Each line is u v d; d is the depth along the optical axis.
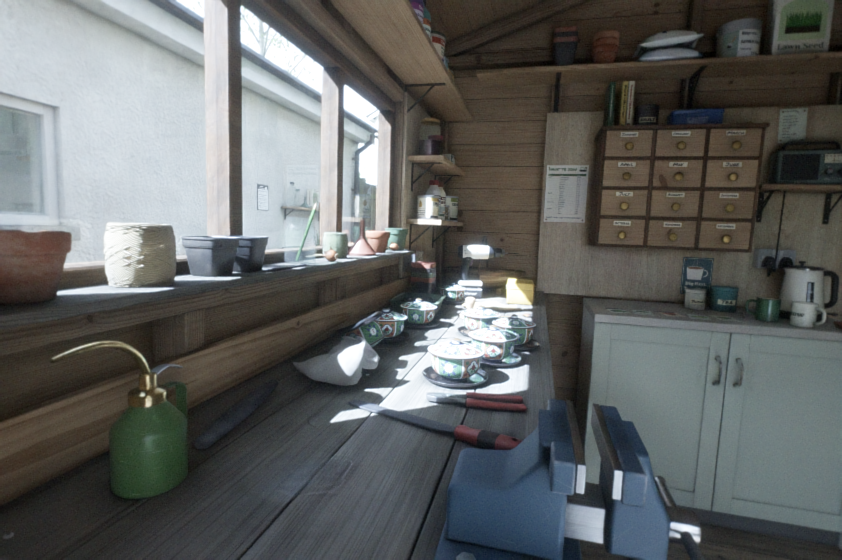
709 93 2.154
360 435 0.665
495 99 2.401
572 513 0.412
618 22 2.221
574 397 2.447
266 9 0.969
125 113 2.648
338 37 1.211
